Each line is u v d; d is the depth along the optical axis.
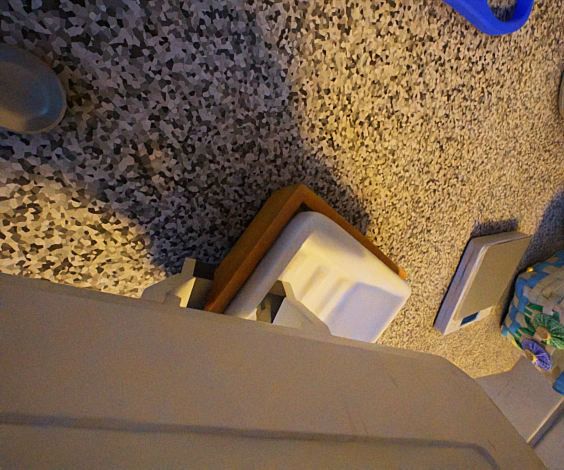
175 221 0.139
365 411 0.079
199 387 0.067
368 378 0.092
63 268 0.124
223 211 0.149
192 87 0.119
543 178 0.325
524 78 0.229
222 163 0.139
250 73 0.128
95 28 0.098
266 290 0.119
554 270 0.395
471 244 0.295
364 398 0.083
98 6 0.096
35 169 0.106
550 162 0.317
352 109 0.162
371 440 0.074
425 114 0.192
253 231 0.140
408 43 0.162
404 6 0.151
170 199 0.134
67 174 0.111
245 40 0.122
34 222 0.112
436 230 0.259
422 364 0.111
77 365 0.061
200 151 0.131
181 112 0.121
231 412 0.064
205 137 0.130
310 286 0.169
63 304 0.073
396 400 0.088
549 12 0.210
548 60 0.235
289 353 0.088
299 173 0.162
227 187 0.145
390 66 0.162
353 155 0.176
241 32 0.120
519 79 0.226
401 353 0.112
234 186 0.146
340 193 0.184
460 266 0.307
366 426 0.075
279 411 0.069
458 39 0.179
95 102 0.106
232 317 0.094
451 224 0.268
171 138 0.123
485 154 0.247
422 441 0.078
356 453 0.070
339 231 0.126
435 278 0.297
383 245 0.230
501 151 0.258
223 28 0.116
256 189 0.153
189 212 0.141
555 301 0.364
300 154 0.158
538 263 0.416
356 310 0.192
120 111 0.111
